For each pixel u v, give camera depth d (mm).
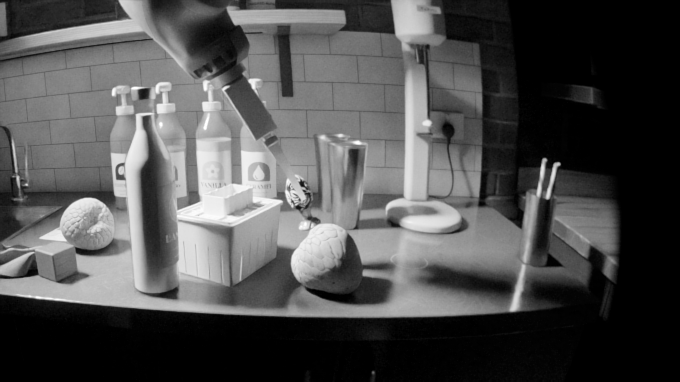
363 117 1061
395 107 1020
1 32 1156
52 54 1296
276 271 712
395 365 564
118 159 1112
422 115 860
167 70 1204
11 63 1348
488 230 749
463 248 686
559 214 712
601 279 489
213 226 666
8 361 803
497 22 828
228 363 654
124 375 723
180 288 690
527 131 872
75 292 707
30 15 1295
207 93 1187
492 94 904
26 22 1306
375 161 1082
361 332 544
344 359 590
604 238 523
